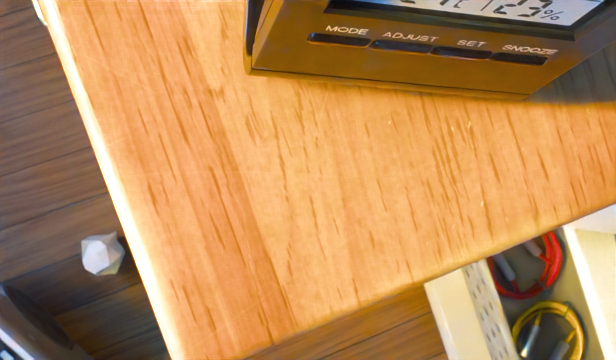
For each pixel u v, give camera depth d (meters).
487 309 0.902
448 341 0.973
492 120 0.195
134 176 0.174
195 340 0.178
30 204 0.874
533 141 0.198
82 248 0.858
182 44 0.177
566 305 0.988
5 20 0.865
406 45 0.150
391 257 0.189
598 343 1.007
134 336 0.903
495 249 0.197
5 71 0.866
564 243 0.994
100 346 0.894
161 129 0.176
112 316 0.897
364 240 0.188
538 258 0.985
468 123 0.194
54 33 0.171
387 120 0.189
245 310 0.181
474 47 0.152
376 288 0.189
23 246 0.873
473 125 0.194
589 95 0.202
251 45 0.174
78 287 0.887
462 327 0.963
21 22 0.869
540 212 0.199
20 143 0.871
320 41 0.147
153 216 0.176
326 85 0.185
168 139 0.176
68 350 0.809
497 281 0.972
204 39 0.178
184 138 0.177
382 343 0.976
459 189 0.193
